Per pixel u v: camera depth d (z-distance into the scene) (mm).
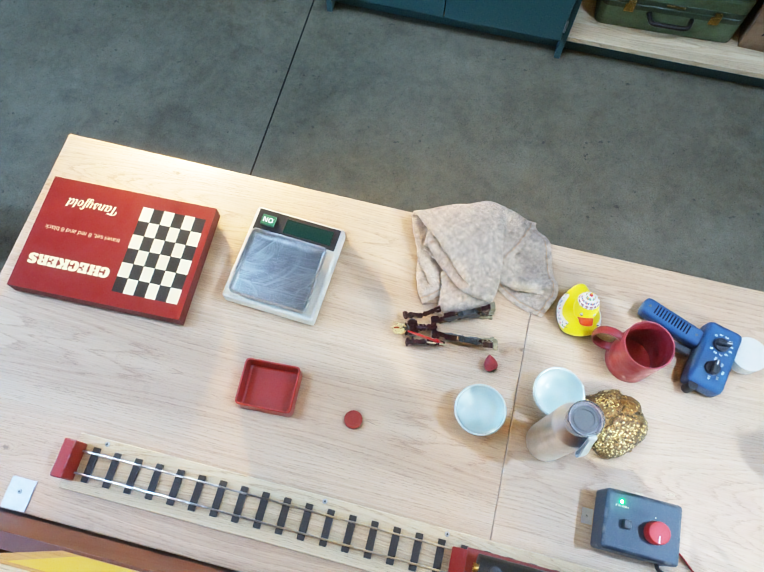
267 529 1035
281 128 2232
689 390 1108
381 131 2232
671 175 2181
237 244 1222
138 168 1277
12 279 1148
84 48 2340
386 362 1145
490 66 2332
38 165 2170
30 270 1154
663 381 1138
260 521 1028
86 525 1046
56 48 2339
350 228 1236
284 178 2163
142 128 2226
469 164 2189
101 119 2237
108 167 1277
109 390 1123
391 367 1142
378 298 1187
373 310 1179
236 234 1229
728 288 1200
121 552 910
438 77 2313
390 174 2173
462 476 1078
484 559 951
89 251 1168
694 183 2171
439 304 1164
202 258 1179
